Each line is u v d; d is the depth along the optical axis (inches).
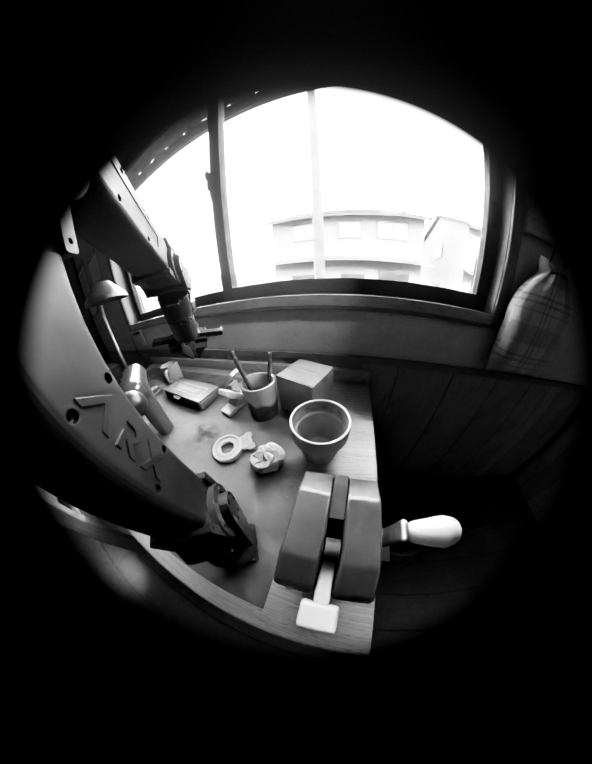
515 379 13.24
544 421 13.72
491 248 8.83
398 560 18.02
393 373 18.74
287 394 14.65
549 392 11.54
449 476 27.53
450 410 19.02
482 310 12.51
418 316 14.58
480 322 12.11
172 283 7.30
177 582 13.59
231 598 3.75
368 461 10.72
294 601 3.90
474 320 12.28
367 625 2.70
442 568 14.36
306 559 2.92
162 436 12.70
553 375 10.43
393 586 14.33
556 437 13.21
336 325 17.69
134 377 8.70
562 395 10.51
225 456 11.05
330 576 2.67
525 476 18.28
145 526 2.22
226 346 23.23
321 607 1.98
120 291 13.42
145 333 27.34
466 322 12.74
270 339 20.76
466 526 19.12
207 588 3.93
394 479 31.80
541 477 14.18
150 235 3.89
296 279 17.10
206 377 23.00
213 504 4.33
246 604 3.61
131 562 13.40
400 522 3.13
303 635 2.56
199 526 3.28
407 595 12.43
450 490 27.08
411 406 20.51
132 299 26.37
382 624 9.39
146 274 5.48
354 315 16.56
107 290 11.71
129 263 4.10
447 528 2.51
